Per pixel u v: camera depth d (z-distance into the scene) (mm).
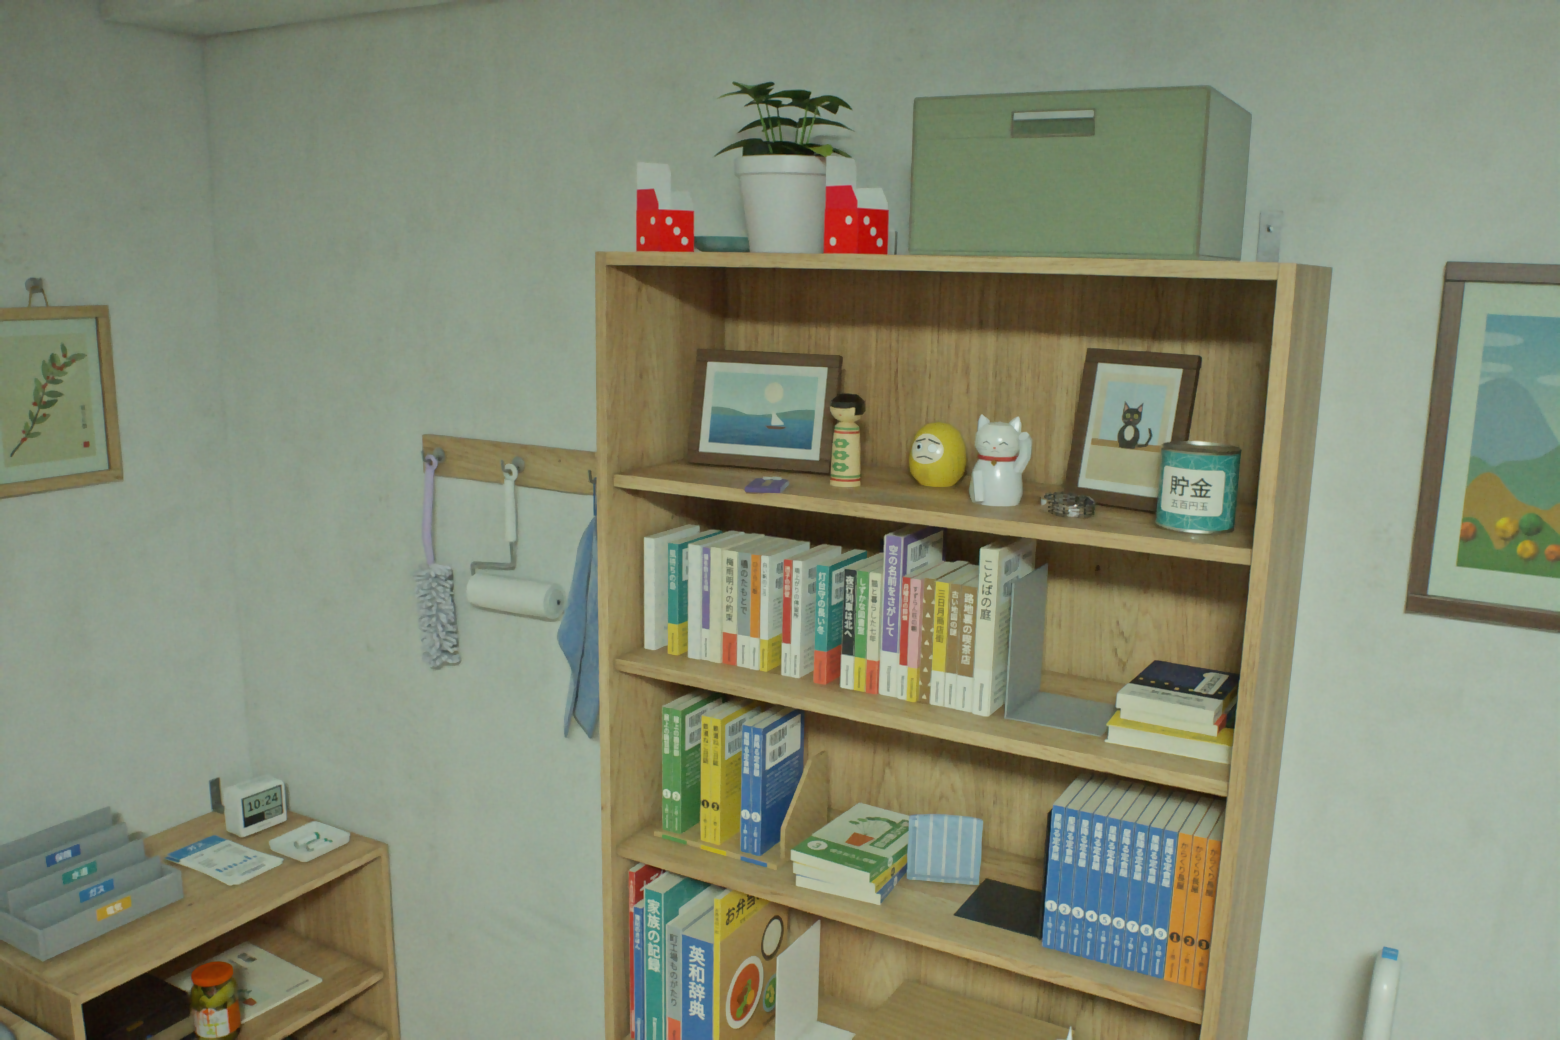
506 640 2094
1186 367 1373
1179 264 1194
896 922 1500
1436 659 1396
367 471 2191
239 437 2348
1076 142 1227
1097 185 1225
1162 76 1436
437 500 2118
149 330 2204
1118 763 1322
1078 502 1430
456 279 2015
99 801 2223
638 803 1725
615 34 1790
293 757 2430
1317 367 1357
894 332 1646
